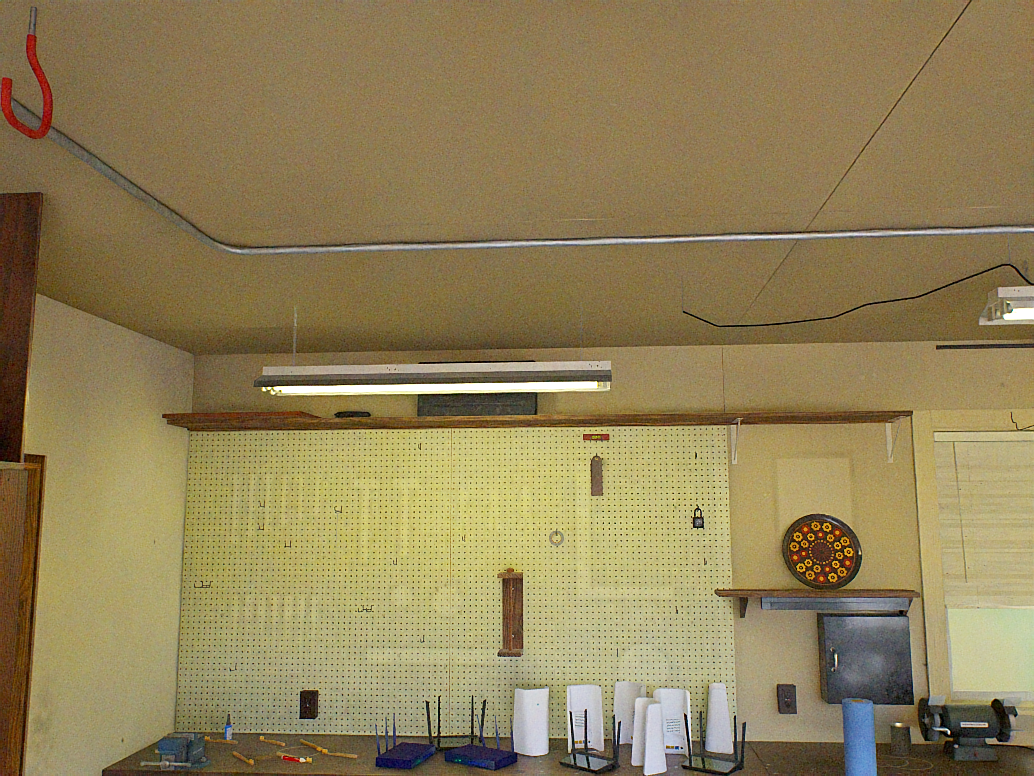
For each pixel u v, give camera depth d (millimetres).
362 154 1888
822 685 3761
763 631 3851
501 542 3970
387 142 1828
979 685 3822
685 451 3958
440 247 2479
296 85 1584
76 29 1399
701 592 3869
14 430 2010
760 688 3820
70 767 3203
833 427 3946
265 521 4072
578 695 3712
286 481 4089
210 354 4225
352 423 3952
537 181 2045
